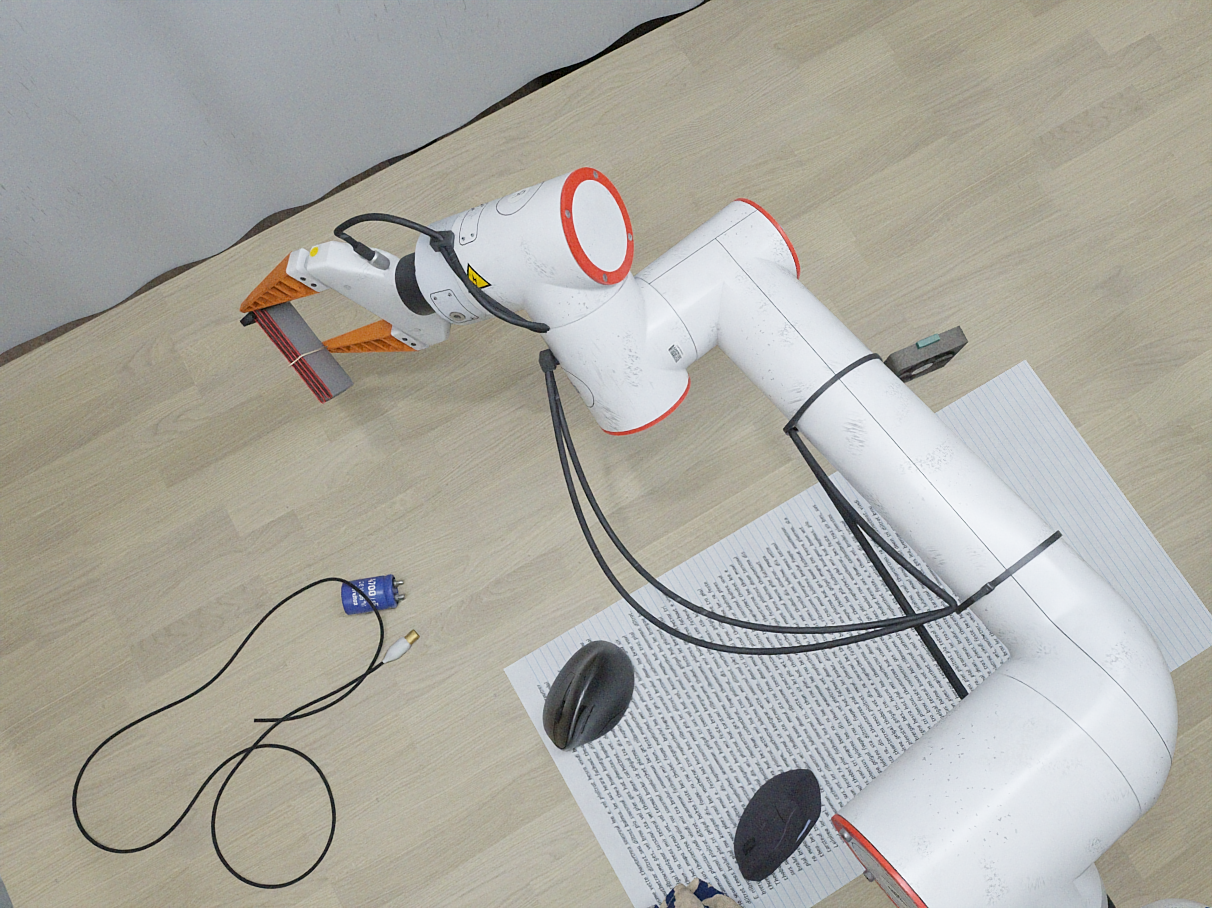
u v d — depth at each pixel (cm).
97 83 84.8
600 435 108.9
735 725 101.5
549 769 100.6
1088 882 60.0
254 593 104.9
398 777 100.4
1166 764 59.2
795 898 97.5
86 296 108.7
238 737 101.4
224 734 101.5
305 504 107.2
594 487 107.5
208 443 108.9
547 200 64.7
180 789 100.2
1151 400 109.7
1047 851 56.6
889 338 111.5
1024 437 108.7
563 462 73.2
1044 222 114.9
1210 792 99.8
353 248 72.3
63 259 101.5
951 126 117.9
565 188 64.1
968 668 102.8
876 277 113.3
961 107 118.5
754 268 71.8
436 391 110.2
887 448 66.9
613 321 69.0
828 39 120.8
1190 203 115.4
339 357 111.2
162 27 84.1
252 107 97.0
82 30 80.0
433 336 81.8
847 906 97.4
